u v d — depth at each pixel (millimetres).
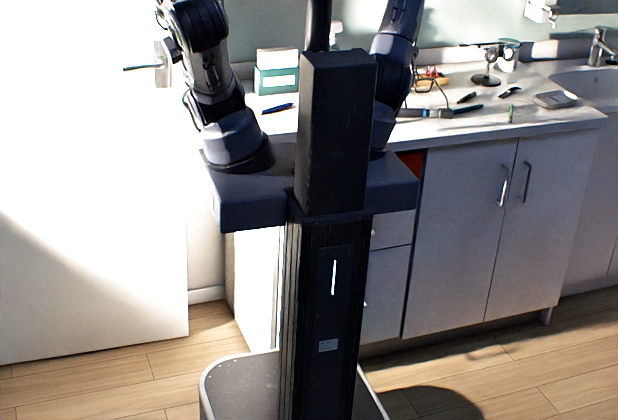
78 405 2549
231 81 1719
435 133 2406
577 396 2724
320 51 1723
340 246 1778
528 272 2847
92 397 2585
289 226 1806
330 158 1681
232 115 1804
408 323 2747
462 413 2627
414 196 1895
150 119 2432
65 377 2656
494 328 3016
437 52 2900
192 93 1771
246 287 2766
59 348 2715
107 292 2673
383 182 1857
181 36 1452
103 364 2724
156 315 2783
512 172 2595
